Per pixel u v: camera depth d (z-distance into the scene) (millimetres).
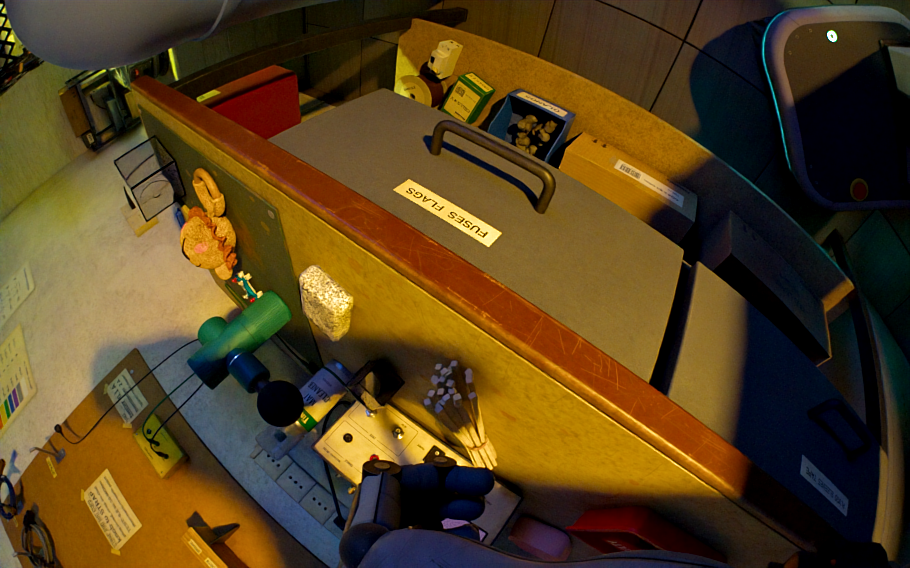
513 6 763
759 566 179
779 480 172
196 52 900
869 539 117
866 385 298
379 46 1096
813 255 474
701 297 266
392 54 1094
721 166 532
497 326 202
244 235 376
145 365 632
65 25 177
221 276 389
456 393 240
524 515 455
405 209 269
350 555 65
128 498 468
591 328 230
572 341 203
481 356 231
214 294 781
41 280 692
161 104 315
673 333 274
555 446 253
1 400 461
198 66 946
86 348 629
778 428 199
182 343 697
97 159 1033
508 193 298
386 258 224
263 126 680
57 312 655
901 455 236
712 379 219
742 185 522
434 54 692
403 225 236
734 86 561
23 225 787
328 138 313
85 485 446
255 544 490
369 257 237
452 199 283
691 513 197
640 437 182
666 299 257
